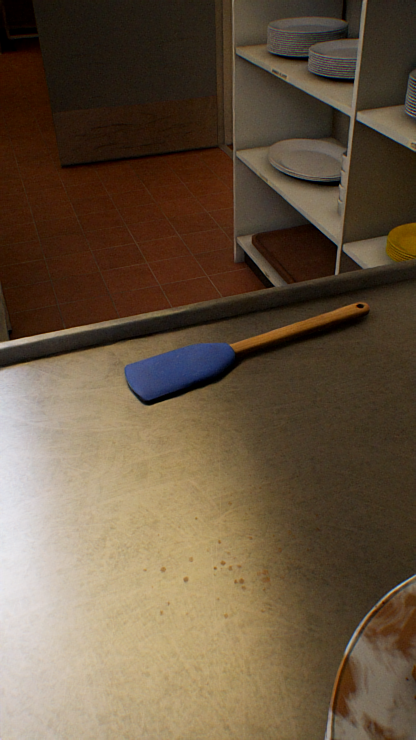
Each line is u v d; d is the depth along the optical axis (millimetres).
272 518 471
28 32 6736
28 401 586
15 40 6708
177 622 407
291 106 2377
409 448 524
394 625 366
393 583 425
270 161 2222
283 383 597
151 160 3713
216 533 461
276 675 379
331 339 651
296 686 373
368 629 362
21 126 4309
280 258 2407
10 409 578
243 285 2532
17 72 5562
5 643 400
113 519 474
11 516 480
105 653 392
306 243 2500
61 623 409
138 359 633
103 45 3359
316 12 2219
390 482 496
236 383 599
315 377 602
